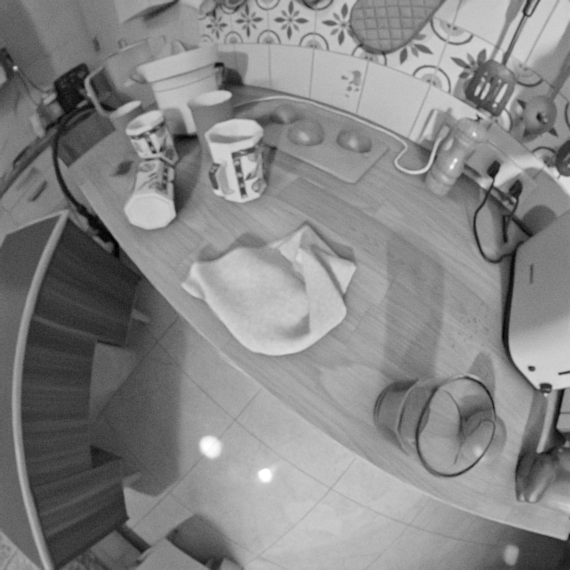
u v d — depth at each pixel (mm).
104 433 810
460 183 353
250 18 302
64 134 673
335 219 294
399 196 320
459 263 273
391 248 278
